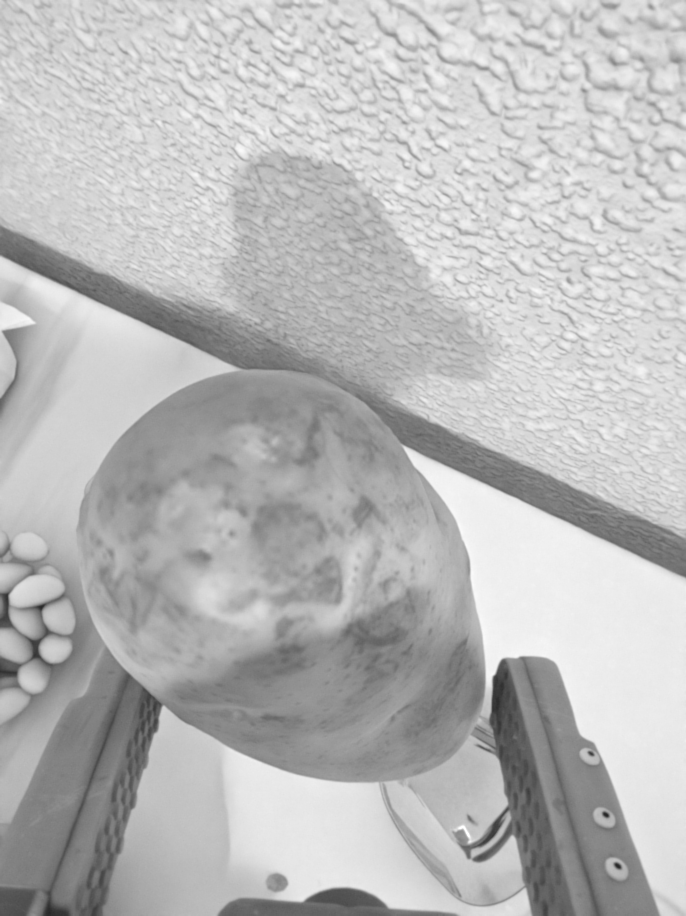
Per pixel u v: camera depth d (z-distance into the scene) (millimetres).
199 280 336
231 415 97
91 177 296
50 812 105
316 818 272
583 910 101
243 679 98
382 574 101
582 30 134
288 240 261
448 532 121
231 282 320
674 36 126
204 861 271
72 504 324
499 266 212
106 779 112
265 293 312
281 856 269
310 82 183
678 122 141
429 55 157
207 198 263
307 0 160
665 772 266
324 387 105
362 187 211
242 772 280
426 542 107
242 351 395
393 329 282
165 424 97
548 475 333
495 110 161
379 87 173
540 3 134
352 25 160
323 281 275
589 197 170
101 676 131
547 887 110
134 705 126
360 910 72
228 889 267
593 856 107
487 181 183
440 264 226
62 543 318
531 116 158
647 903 102
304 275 279
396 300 260
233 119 213
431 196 199
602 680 278
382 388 341
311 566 94
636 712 274
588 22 132
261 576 92
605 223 175
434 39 153
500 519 303
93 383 343
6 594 292
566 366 242
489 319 240
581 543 296
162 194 278
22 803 107
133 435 98
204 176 251
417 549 105
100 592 100
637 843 259
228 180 245
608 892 102
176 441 94
